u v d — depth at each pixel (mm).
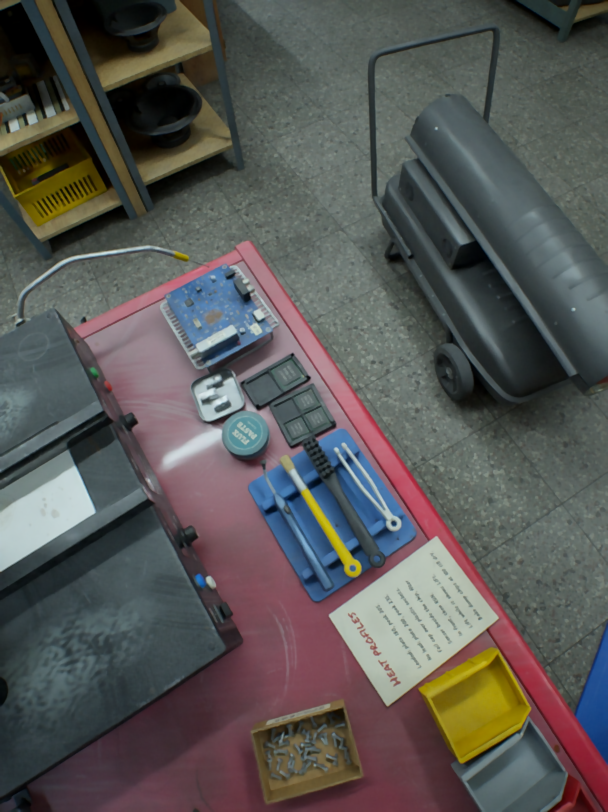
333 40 2221
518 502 1277
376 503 486
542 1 2100
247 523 510
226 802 407
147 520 422
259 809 403
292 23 2308
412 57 2127
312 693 440
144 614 390
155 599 394
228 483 529
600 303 965
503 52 2115
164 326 620
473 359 1272
